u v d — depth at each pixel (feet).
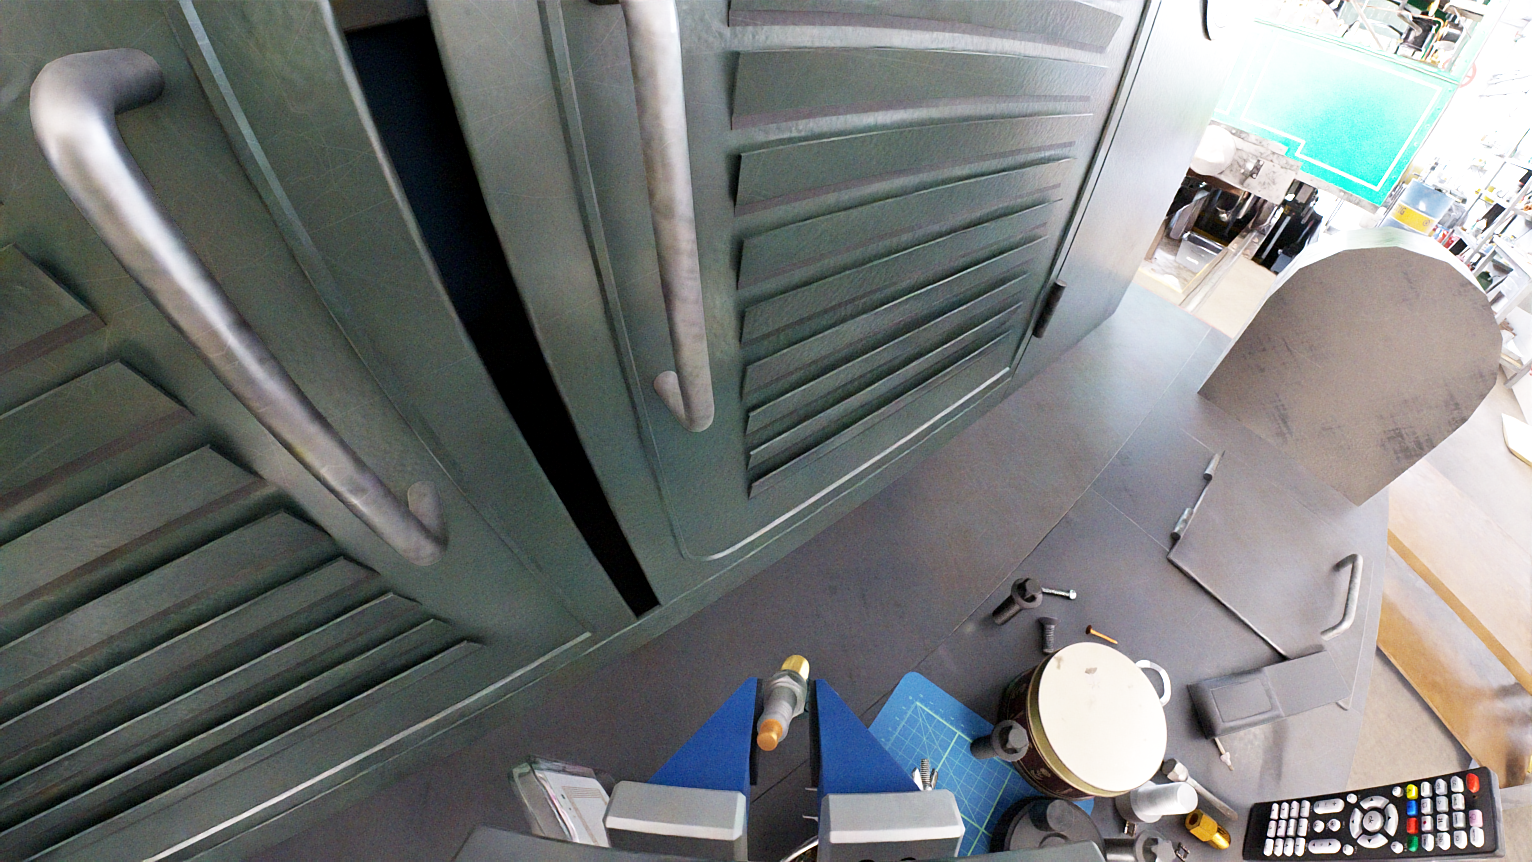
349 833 0.764
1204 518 1.468
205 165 0.235
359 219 0.331
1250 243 12.221
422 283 0.397
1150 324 2.431
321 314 0.349
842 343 0.890
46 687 0.276
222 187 0.250
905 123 0.655
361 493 0.345
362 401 0.416
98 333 0.228
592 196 0.446
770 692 0.463
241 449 0.351
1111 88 0.967
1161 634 1.198
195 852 0.548
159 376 0.274
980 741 0.963
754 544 1.219
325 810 0.751
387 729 0.733
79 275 0.204
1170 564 1.367
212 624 0.386
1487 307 0.948
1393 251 1.153
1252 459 1.700
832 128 0.585
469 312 1.040
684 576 1.089
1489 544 2.649
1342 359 1.416
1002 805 0.906
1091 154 1.103
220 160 0.240
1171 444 1.763
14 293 0.170
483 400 0.511
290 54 0.236
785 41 0.471
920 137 0.666
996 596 1.316
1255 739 0.946
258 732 0.527
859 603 1.306
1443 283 1.046
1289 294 1.518
